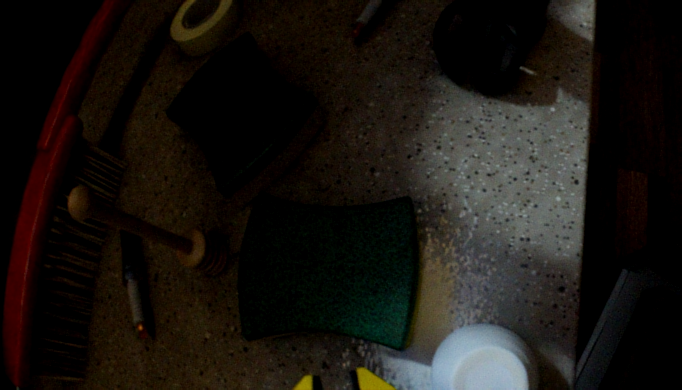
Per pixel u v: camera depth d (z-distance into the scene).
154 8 0.163
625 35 1.414
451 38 0.226
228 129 0.153
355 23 0.198
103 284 0.133
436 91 0.217
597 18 1.397
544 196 0.222
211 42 0.172
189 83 0.148
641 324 0.950
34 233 0.077
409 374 0.185
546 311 0.210
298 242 0.156
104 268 0.135
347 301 0.158
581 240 0.224
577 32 0.252
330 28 0.205
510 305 0.206
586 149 0.236
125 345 0.134
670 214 1.303
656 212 1.290
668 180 1.327
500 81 0.214
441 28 0.194
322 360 0.174
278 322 0.147
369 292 0.162
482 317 0.201
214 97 0.152
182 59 0.170
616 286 1.053
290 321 0.149
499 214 0.213
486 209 0.212
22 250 0.070
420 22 0.222
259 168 0.161
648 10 1.482
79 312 0.116
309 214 0.160
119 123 0.148
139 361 0.136
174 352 0.146
